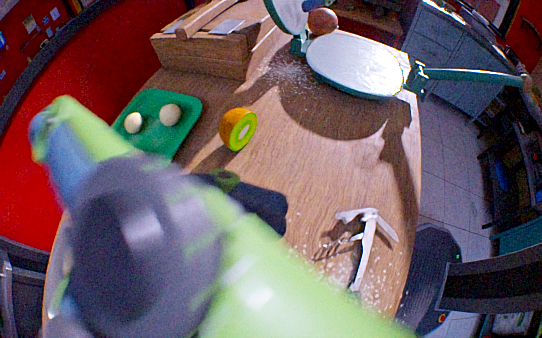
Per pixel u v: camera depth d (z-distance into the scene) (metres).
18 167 0.140
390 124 0.287
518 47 0.516
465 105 1.177
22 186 0.152
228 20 0.298
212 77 0.348
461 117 1.395
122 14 0.265
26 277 0.112
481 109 1.076
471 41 0.726
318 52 0.324
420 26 0.923
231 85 0.334
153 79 0.363
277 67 0.354
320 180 0.248
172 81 0.352
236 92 0.325
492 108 1.100
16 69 1.255
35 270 0.162
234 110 0.236
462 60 0.899
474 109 1.134
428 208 1.026
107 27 0.249
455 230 0.926
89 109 0.294
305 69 0.350
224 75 0.337
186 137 0.285
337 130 0.283
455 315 0.624
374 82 0.286
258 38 0.310
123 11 0.263
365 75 0.294
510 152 1.021
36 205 0.189
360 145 0.270
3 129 0.093
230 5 0.328
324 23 0.360
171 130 0.289
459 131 1.311
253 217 0.080
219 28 0.281
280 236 0.085
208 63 0.322
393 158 0.258
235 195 0.075
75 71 0.226
